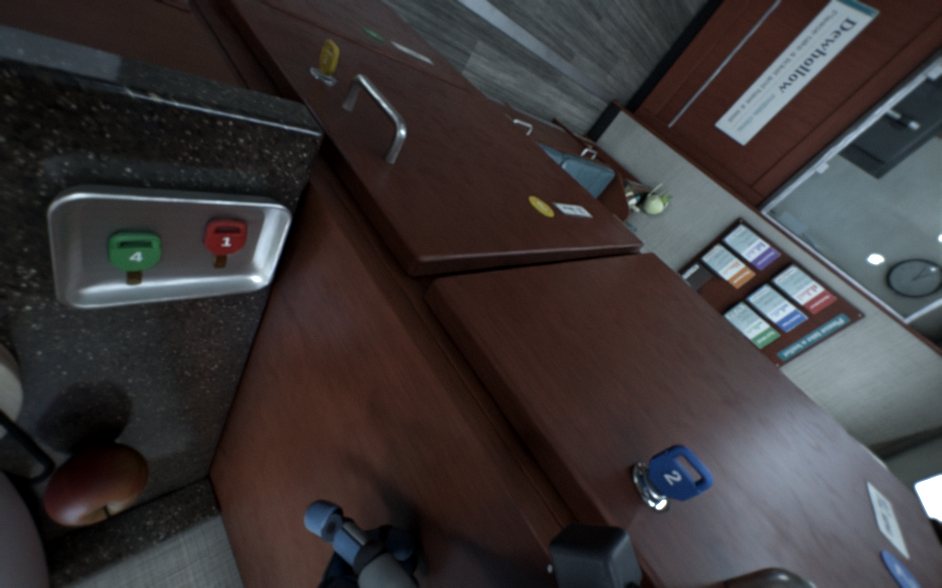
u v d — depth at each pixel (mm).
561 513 199
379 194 287
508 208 412
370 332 256
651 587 177
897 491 439
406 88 529
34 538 201
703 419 310
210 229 254
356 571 196
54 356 268
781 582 178
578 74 1798
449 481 219
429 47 866
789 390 491
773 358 1773
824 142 1696
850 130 1628
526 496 195
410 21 1158
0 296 219
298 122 250
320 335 301
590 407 241
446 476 220
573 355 274
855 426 1626
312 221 291
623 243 565
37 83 164
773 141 1815
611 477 207
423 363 223
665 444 257
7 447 305
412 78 586
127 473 345
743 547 225
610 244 524
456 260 288
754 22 1815
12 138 173
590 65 1802
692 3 1900
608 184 1803
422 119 470
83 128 185
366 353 261
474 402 221
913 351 1496
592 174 1591
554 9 1436
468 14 1250
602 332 324
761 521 253
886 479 448
